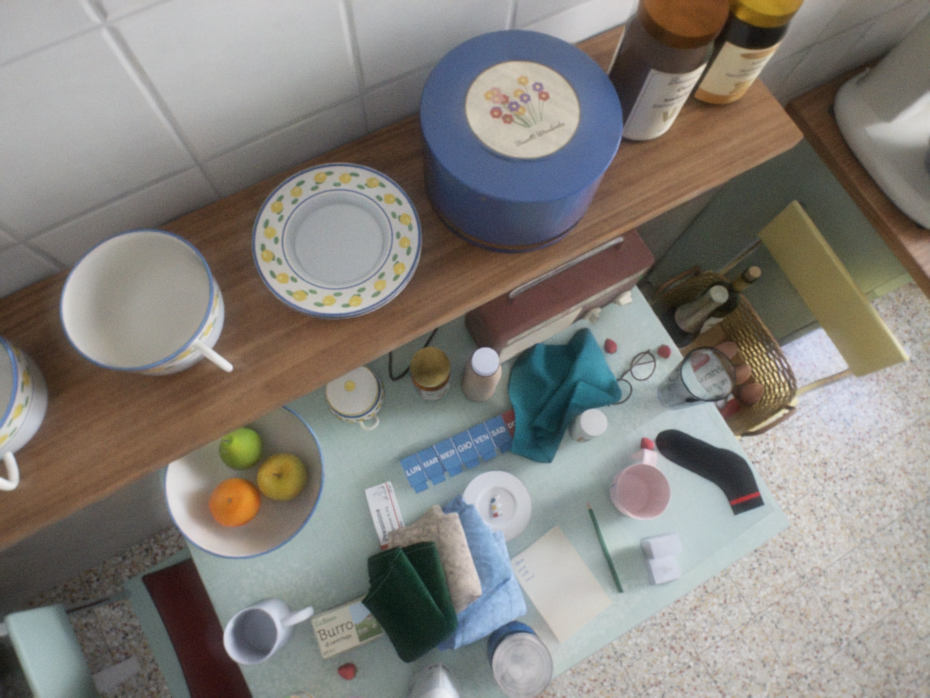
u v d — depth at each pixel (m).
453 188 0.474
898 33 1.092
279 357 0.508
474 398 1.027
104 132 0.421
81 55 0.362
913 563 1.760
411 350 1.074
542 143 0.463
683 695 1.635
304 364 0.507
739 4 0.491
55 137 0.404
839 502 1.798
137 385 0.495
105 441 0.482
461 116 0.468
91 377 0.495
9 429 0.423
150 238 0.463
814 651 1.681
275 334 0.513
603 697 1.624
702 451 1.047
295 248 0.520
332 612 0.915
